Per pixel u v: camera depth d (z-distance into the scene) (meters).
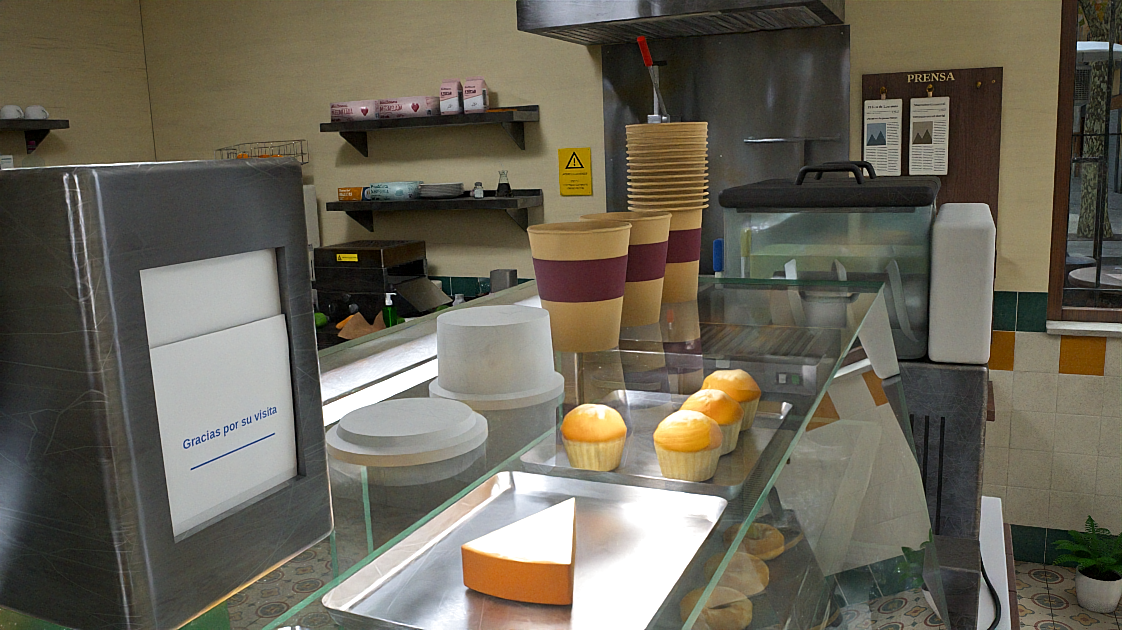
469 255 4.128
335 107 4.036
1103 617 2.932
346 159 4.318
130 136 4.686
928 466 1.333
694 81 3.544
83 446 0.263
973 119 3.142
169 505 0.278
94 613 0.276
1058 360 3.184
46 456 0.272
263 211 0.312
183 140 4.737
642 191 0.840
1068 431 3.210
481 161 4.014
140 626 0.272
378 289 3.793
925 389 1.315
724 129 3.529
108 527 0.266
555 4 3.078
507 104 3.910
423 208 3.897
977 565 1.058
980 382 1.281
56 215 0.250
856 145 3.343
